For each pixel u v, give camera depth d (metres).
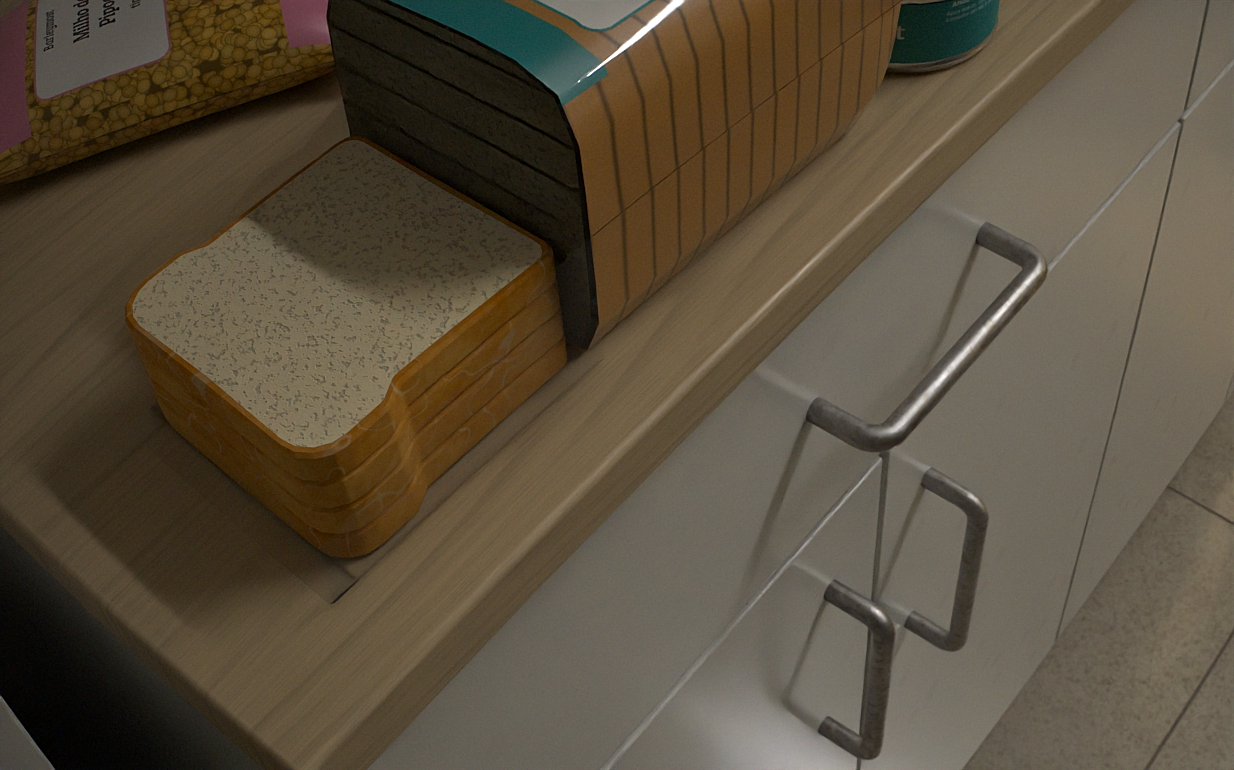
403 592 0.444
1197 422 1.400
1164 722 1.436
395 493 0.444
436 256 0.454
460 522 0.459
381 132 0.485
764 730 0.768
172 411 0.464
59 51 0.540
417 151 0.479
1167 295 1.048
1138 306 0.992
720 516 0.594
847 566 0.751
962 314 0.711
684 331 0.504
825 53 0.501
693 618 0.621
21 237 0.534
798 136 0.518
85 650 0.571
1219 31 0.845
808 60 0.495
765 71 0.478
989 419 0.830
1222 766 1.409
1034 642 1.243
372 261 0.453
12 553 0.544
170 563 0.448
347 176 0.476
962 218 0.651
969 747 1.231
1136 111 0.784
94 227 0.536
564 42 0.420
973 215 0.660
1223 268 1.170
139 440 0.476
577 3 0.428
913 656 0.941
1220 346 1.317
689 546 0.583
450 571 0.449
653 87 0.435
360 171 0.477
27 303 0.513
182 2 0.554
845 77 0.521
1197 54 0.832
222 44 0.546
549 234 0.461
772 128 0.500
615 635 0.567
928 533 0.839
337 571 0.448
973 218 0.662
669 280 0.518
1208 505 1.584
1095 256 0.850
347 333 0.436
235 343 0.434
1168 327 1.100
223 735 0.477
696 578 0.604
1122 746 1.421
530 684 0.527
